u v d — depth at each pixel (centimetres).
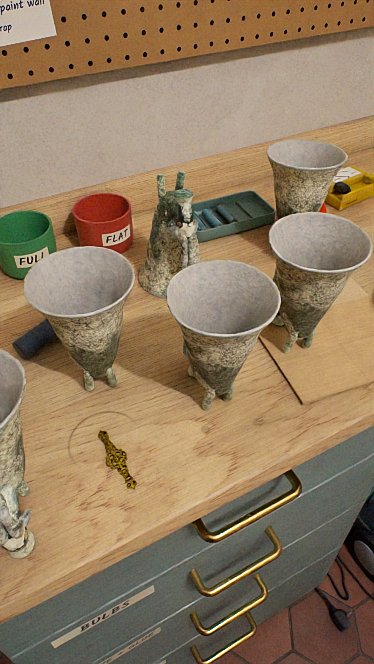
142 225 77.3
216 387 47.7
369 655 111.9
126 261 45.0
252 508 60.3
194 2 63.2
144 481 45.7
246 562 73.5
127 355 57.2
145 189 77.8
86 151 71.1
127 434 49.4
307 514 73.3
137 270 68.9
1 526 35.6
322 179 58.2
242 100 78.3
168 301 40.8
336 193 80.2
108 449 48.2
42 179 70.5
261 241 73.9
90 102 67.0
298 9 70.7
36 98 63.4
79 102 66.3
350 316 61.1
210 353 41.9
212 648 100.3
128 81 67.7
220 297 46.1
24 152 66.9
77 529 42.5
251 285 44.4
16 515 37.9
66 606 51.5
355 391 53.2
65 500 44.4
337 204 79.5
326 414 51.0
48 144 67.8
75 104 66.2
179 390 53.4
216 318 47.5
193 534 56.2
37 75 59.7
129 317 61.9
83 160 71.7
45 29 57.0
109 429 49.9
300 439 48.9
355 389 53.4
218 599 78.9
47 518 43.2
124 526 42.7
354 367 55.0
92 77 65.1
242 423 50.3
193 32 65.5
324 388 52.9
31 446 48.5
